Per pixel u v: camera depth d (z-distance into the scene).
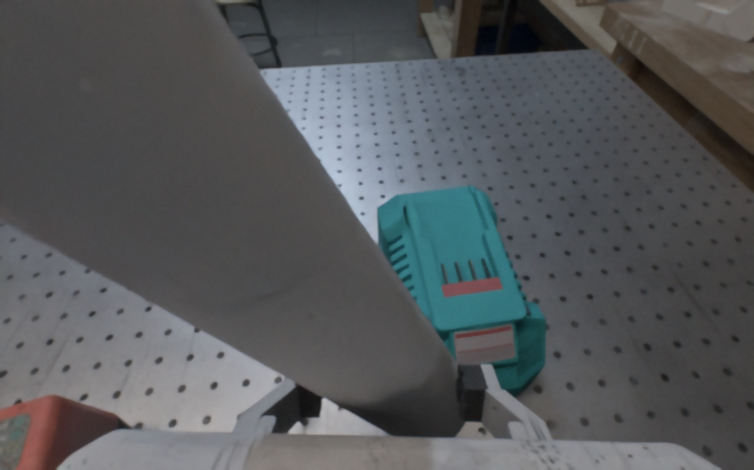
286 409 0.151
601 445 0.120
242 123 0.063
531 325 0.254
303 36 2.734
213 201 0.062
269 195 0.069
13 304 0.352
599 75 0.612
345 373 0.110
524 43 1.849
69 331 0.332
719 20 0.595
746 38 0.573
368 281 0.102
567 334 0.319
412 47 2.564
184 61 0.054
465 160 0.476
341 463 0.113
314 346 0.096
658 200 0.421
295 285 0.081
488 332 0.238
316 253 0.082
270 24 2.900
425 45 2.580
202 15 0.058
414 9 3.033
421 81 0.613
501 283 0.252
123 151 0.051
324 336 0.095
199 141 0.057
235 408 0.286
